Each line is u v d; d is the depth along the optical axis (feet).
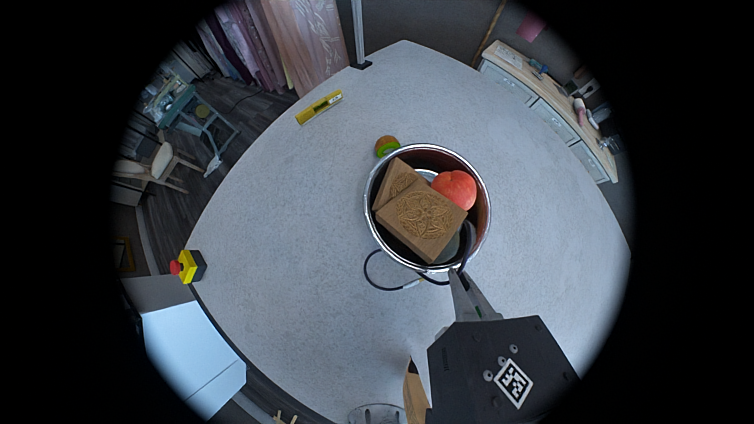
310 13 1.632
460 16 1.405
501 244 0.930
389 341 0.833
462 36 1.748
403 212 0.673
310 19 1.757
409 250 0.887
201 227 0.989
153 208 3.964
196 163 4.238
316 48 2.492
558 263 0.876
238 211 1.006
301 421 2.507
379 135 1.093
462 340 0.221
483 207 0.785
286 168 1.058
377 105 1.156
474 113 1.148
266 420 2.262
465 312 0.345
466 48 1.931
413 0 1.482
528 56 1.303
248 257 0.941
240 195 1.030
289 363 0.794
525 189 1.005
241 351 0.796
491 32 1.367
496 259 0.912
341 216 0.984
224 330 0.825
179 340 1.078
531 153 1.074
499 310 0.841
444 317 0.854
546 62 1.156
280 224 0.981
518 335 0.208
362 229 0.968
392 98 1.173
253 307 0.873
